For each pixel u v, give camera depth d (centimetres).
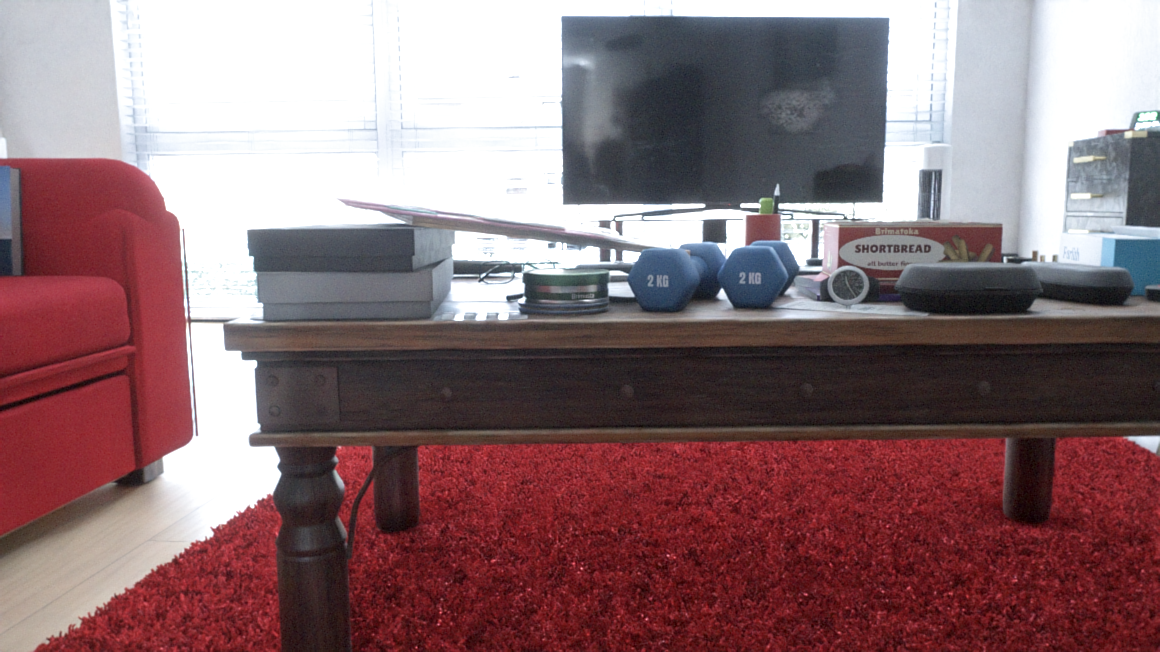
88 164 169.5
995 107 388.2
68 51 424.9
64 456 150.3
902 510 155.4
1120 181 225.2
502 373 94.6
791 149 340.8
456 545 140.0
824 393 95.8
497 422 95.4
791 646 106.8
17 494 139.5
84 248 166.6
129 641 109.5
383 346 91.5
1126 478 171.2
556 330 91.7
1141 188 221.1
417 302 93.7
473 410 95.1
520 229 99.9
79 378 154.2
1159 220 221.7
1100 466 178.7
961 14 384.4
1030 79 382.6
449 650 106.3
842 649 105.9
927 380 95.9
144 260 171.5
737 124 338.5
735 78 336.1
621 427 95.6
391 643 109.7
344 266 91.9
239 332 91.0
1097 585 123.8
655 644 108.0
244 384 283.9
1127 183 221.6
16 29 425.9
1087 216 255.8
